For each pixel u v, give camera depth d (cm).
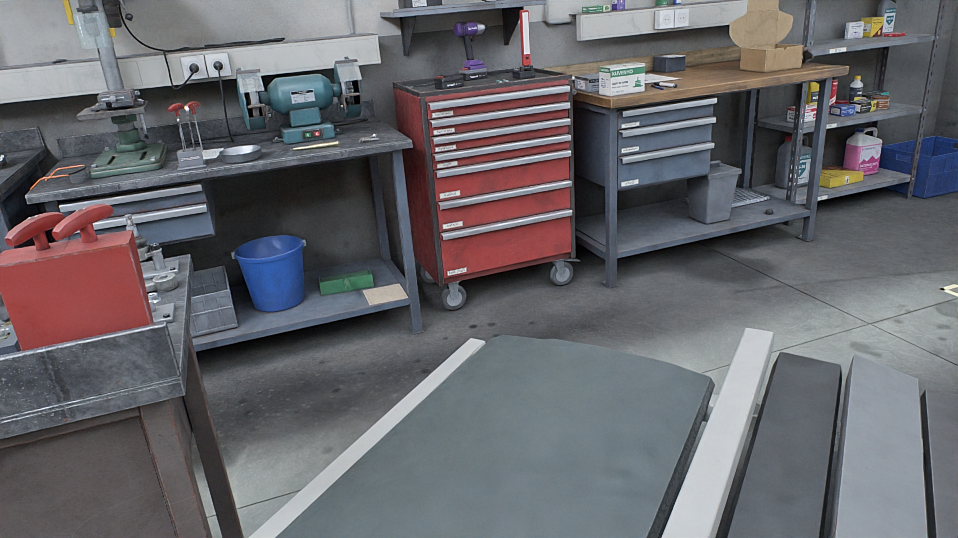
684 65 347.8
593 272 339.8
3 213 218.8
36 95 249.2
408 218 273.0
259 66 272.7
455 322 299.2
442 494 102.0
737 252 350.5
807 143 397.0
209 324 264.8
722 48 367.0
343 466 115.3
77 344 85.6
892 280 307.0
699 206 343.5
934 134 447.6
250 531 188.7
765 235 370.0
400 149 262.4
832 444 108.6
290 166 249.8
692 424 116.4
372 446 119.6
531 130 289.3
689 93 293.9
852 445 102.2
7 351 95.0
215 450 143.7
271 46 271.9
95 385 88.1
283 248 295.5
